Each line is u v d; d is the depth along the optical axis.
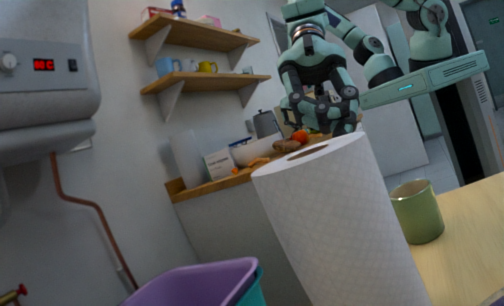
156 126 1.030
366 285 0.239
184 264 0.910
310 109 0.384
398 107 3.530
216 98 1.528
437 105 1.373
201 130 1.320
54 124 0.420
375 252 0.248
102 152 0.732
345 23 1.332
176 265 0.871
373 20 3.470
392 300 0.248
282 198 0.233
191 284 0.700
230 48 1.713
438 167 3.297
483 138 1.209
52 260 0.430
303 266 0.241
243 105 1.774
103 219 0.623
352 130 0.397
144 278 0.710
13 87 0.305
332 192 0.237
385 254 0.254
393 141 3.574
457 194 0.623
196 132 1.278
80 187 0.608
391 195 0.510
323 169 0.236
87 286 0.500
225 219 0.970
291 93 0.395
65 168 0.573
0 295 0.254
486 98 1.225
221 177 1.031
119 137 0.824
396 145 3.574
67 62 0.450
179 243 0.933
